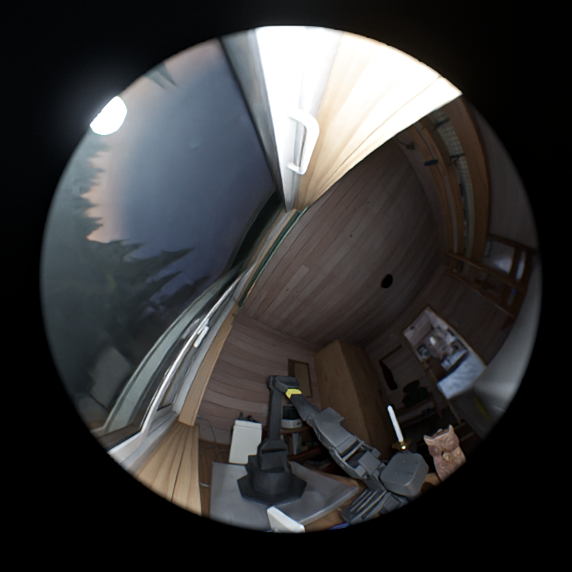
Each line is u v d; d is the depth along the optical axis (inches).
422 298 56.82
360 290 56.66
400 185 27.18
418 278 54.35
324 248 45.74
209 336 20.61
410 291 60.11
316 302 59.34
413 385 25.03
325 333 73.88
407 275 52.76
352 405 24.58
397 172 23.73
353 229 41.43
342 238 43.53
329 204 36.93
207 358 16.82
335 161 4.03
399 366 46.56
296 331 71.21
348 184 32.06
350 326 72.02
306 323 67.37
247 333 53.32
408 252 44.94
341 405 28.03
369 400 25.93
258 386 32.77
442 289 38.83
